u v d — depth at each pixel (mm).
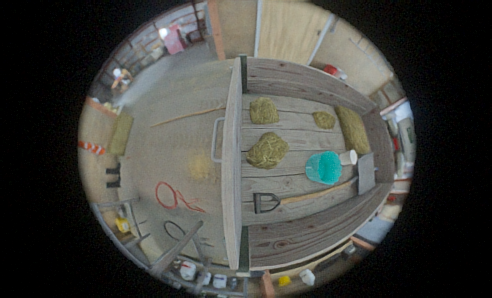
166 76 1332
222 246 606
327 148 484
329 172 405
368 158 410
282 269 424
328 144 491
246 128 521
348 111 476
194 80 1180
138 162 829
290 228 301
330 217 281
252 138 500
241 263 129
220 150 884
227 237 141
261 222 398
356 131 427
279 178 445
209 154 874
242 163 467
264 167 433
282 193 424
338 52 612
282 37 766
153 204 696
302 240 195
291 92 539
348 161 382
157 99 1114
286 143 477
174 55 1903
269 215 393
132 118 980
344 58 665
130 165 808
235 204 198
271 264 109
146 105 1101
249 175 451
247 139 499
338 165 354
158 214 664
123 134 814
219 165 849
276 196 391
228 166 185
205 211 729
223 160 188
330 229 193
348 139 456
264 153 421
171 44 1279
